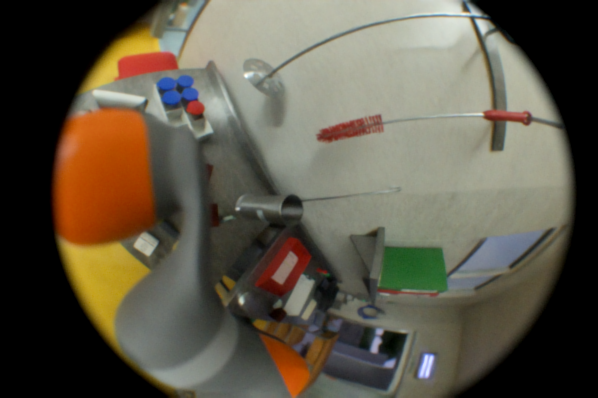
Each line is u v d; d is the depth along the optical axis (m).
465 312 0.730
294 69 0.252
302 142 0.415
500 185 0.166
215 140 0.352
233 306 0.318
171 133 0.065
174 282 0.053
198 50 0.219
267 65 0.212
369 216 0.504
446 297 0.750
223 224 0.378
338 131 0.243
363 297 1.180
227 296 0.333
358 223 0.558
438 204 0.331
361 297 1.189
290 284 0.556
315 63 0.226
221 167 0.380
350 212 0.535
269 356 0.073
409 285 0.354
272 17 0.124
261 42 0.198
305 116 0.349
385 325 1.375
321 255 0.799
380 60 0.169
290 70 0.257
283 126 0.400
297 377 0.061
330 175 0.458
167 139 0.061
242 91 0.349
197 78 0.233
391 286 0.386
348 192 0.473
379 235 0.473
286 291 0.524
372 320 1.560
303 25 0.142
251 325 0.370
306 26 0.144
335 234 0.689
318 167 0.457
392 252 0.519
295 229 0.674
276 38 0.184
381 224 0.503
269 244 0.546
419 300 1.034
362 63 0.190
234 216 0.417
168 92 0.141
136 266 0.347
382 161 0.345
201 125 0.297
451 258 0.430
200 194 0.091
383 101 0.239
